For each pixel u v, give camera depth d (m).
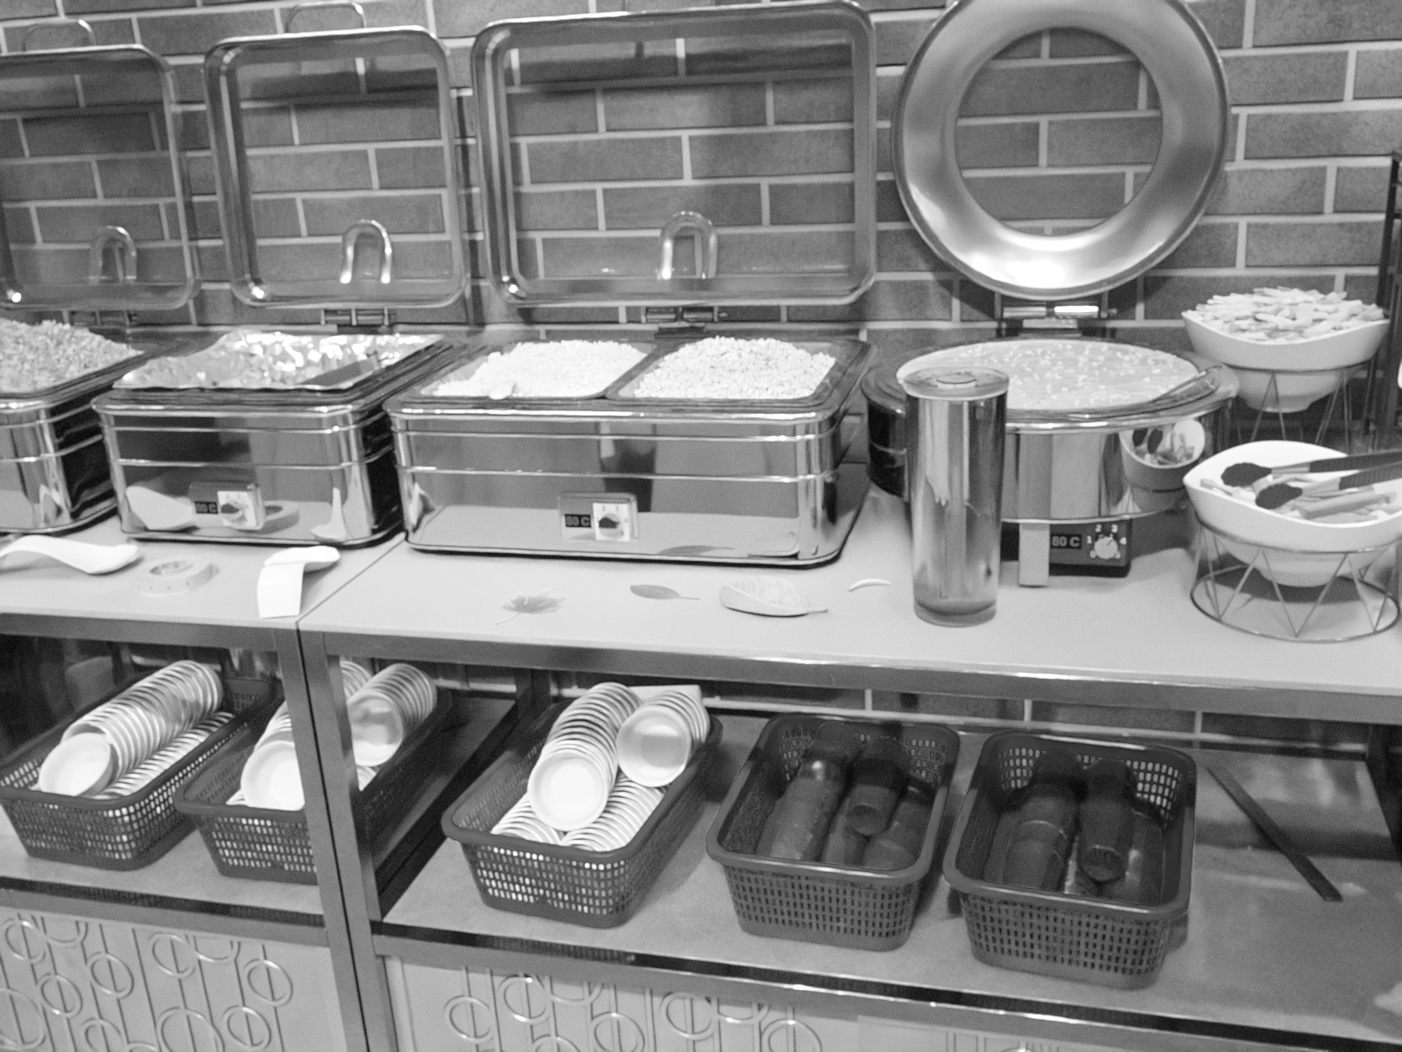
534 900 1.750
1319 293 1.858
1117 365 1.713
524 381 1.827
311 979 1.822
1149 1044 1.515
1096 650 1.423
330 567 1.783
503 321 2.177
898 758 2.095
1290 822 1.872
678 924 1.737
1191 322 1.746
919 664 1.432
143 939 1.878
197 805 1.824
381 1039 1.811
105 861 1.918
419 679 2.038
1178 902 1.506
